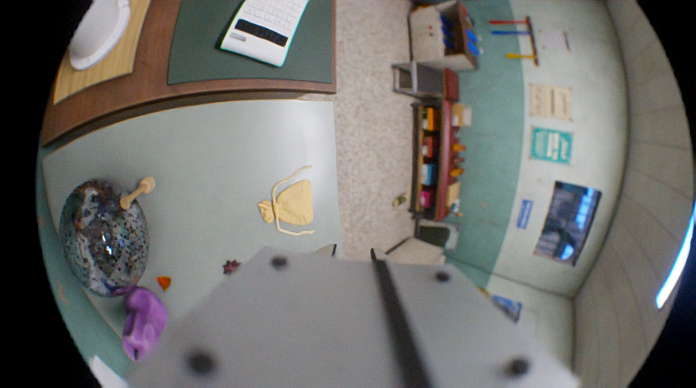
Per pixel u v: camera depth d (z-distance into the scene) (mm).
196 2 119
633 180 495
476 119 1773
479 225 2011
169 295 179
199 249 226
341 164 1388
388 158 1770
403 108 1794
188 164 200
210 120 212
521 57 1179
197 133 202
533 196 1488
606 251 779
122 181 120
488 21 1270
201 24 145
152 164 157
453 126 1705
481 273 2000
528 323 1115
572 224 4211
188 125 189
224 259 259
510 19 1091
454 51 1576
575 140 1043
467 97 1772
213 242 243
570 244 3593
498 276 1882
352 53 1225
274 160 302
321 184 383
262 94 337
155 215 168
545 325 1014
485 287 1764
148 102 135
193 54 158
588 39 550
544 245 5547
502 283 1755
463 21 1203
